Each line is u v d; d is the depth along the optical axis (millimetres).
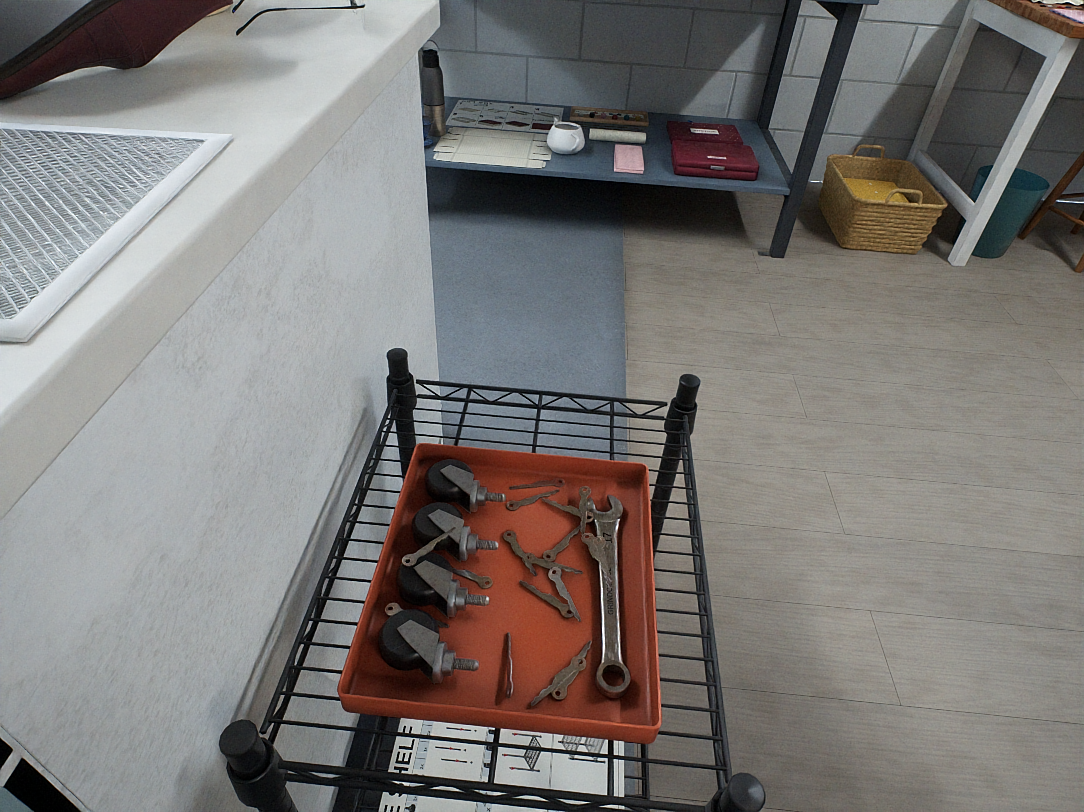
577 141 2214
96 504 370
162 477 430
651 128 2542
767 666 1167
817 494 1481
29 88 540
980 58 2507
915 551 1374
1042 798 1025
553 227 2403
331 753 849
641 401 843
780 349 1896
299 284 618
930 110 2573
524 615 603
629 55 2597
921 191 2417
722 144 2296
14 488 275
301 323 630
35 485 325
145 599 423
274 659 639
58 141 475
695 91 2661
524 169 2184
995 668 1185
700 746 1059
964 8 2410
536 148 2320
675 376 1778
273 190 483
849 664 1177
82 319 319
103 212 403
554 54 2616
